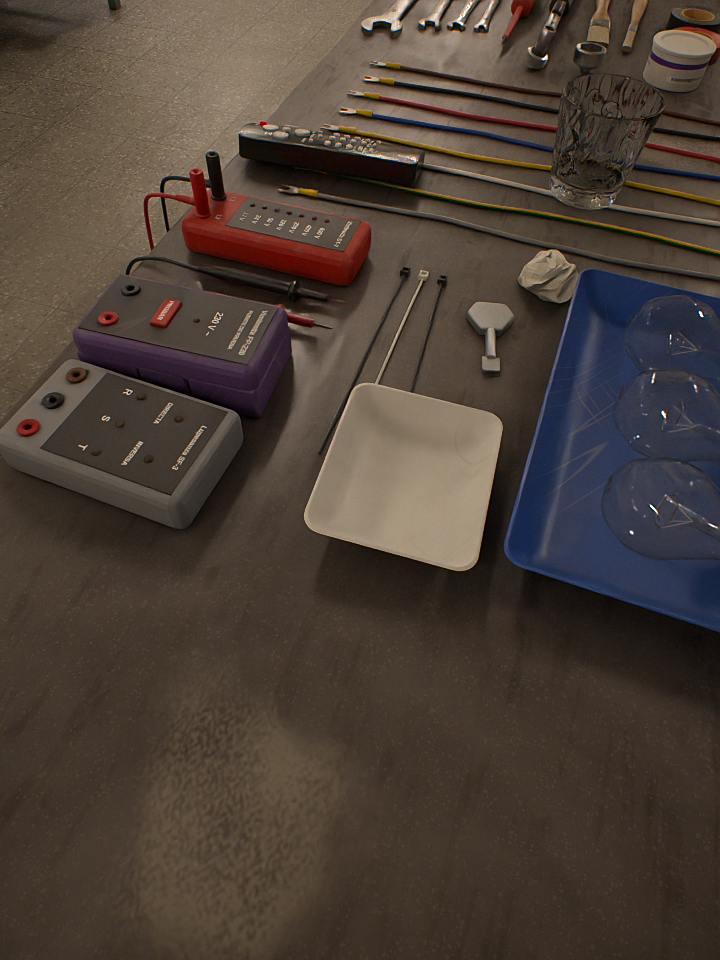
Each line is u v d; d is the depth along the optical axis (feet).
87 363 1.395
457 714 1.076
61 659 1.113
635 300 1.637
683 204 2.010
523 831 0.976
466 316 1.670
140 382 1.361
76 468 1.229
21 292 5.962
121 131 7.752
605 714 1.082
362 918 0.907
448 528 1.268
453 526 1.266
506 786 1.013
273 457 1.383
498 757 1.038
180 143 7.622
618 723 1.074
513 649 1.145
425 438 1.398
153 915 0.903
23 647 1.124
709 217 1.971
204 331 1.391
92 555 1.233
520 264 1.807
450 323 1.653
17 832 0.958
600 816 0.991
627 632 1.169
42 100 8.158
